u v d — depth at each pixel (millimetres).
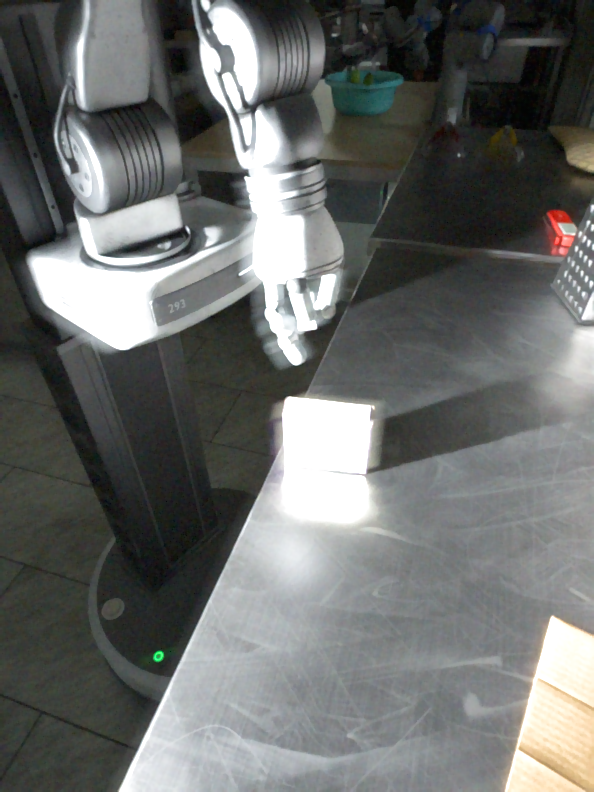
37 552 1483
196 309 609
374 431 564
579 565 435
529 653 381
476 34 1805
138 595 1120
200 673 375
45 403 1992
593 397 600
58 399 826
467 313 748
